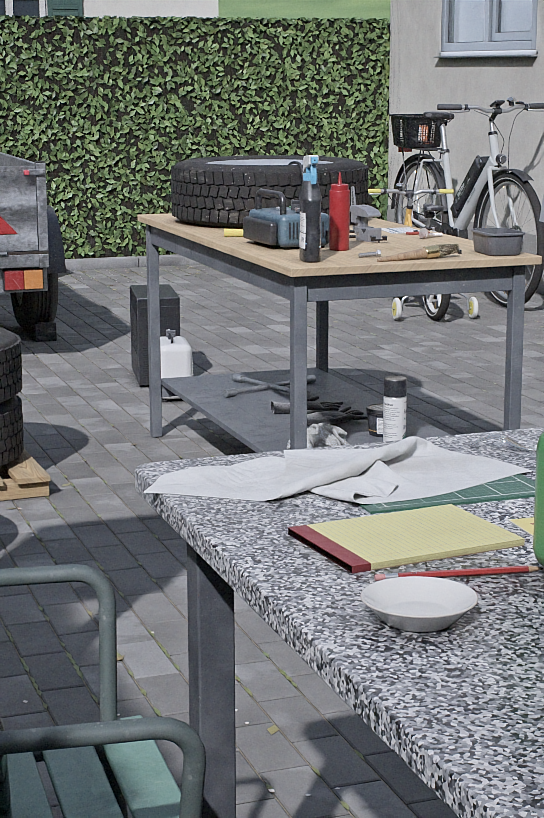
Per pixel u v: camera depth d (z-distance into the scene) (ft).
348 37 32.842
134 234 32.147
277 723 9.751
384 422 14.012
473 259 12.895
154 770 5.788
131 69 31.414
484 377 20.516
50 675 10.519
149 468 6.417
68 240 31.702
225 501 5.927
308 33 32.524
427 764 3.773
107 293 28.206
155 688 10.293
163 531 13.768
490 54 29.095
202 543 5.525
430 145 29.067
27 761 5.908
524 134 28.093
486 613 4.709
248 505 5.873
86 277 30.344
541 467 4.915
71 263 31.422
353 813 8.577
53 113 31.008
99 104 31.340
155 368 17.089
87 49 31.030
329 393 16.406
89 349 22.632
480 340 23.279
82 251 31.810
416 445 6.622
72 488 15.184
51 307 23.366
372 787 8.877
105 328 24.430
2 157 23.323
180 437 17.255
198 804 4.818
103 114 31.377
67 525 14.002
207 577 6.308
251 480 6.188
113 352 22.383
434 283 12.947
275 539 5.450
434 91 31.496
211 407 15.750
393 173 33.741
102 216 31.806
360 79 33.078
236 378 16.964
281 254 13.272
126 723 4.656
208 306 26.640
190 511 5.796
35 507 14.525
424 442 6.654
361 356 22.025
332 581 5.005
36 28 30.605
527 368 21.113
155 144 31.841
